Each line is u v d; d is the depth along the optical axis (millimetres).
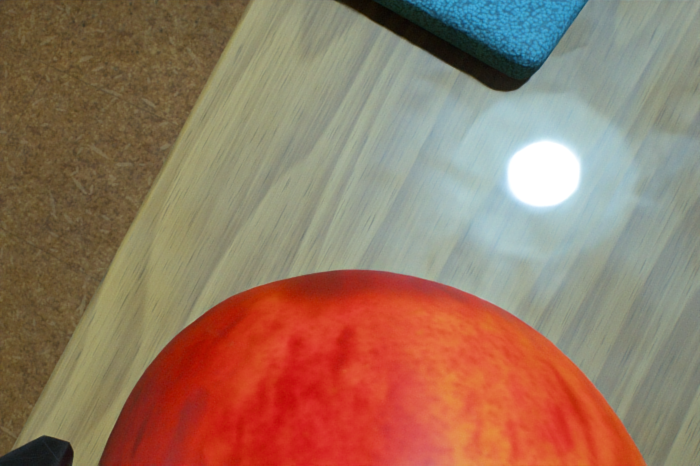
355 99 322
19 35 1398
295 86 328
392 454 62
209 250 324
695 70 297
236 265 321
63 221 1324
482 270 301
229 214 325
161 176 334
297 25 332
